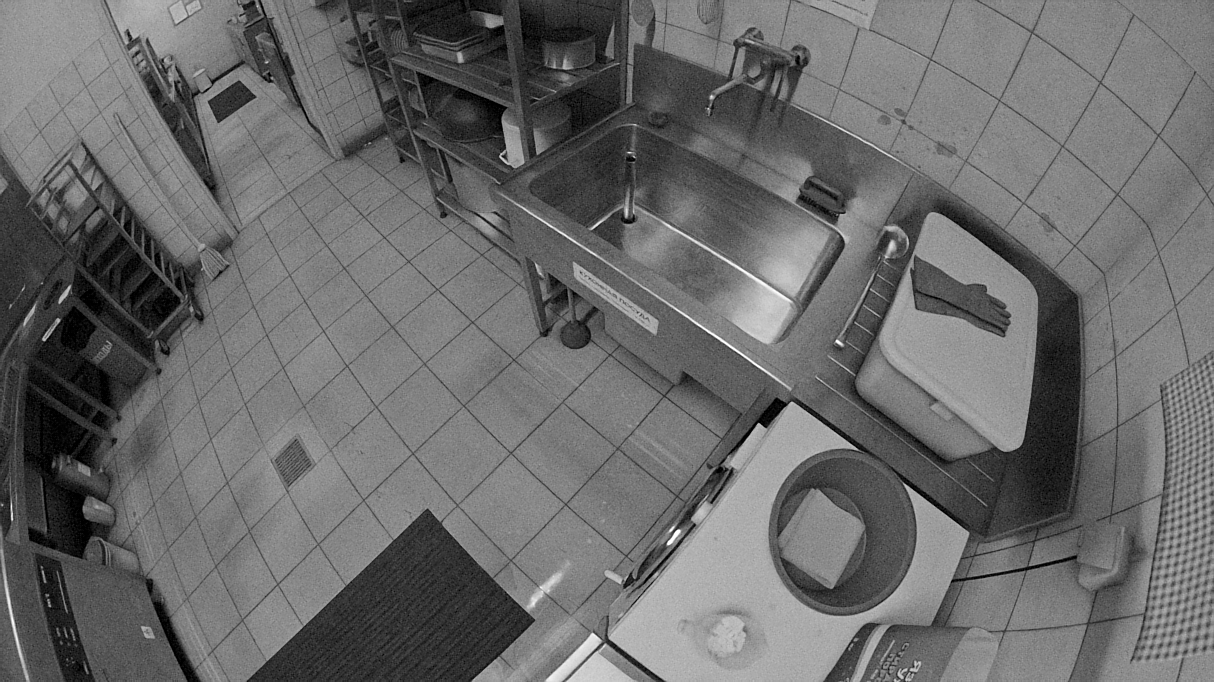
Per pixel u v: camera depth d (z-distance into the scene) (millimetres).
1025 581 473
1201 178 284
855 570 663
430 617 1266
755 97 1167
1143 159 432
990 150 772
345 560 1357
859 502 727
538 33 1578
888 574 581
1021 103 636
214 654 994
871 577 610
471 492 1554
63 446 1162
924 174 953
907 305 758
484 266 2175
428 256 2217
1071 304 762
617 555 1437
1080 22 398
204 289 2113
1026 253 822
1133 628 178
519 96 1159
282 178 2726
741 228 1431
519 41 1022
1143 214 490
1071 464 513
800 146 1177
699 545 714
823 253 1249
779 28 976
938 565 649
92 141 1117
